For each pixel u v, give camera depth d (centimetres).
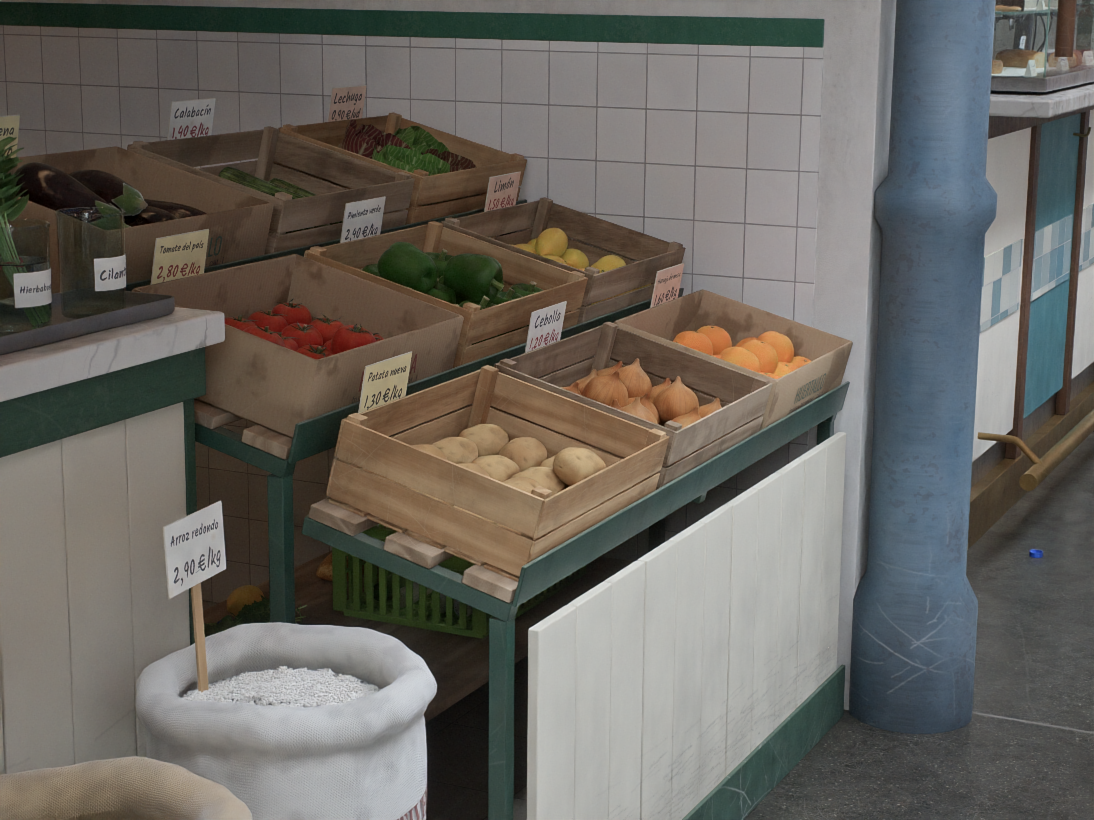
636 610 280.1
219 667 248.1
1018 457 526.9
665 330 356.4
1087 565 473.1
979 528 493.1
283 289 303.5
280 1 403.2
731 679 318.8
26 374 223.9
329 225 321.6
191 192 309.7
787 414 334.7
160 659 242.9
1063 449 494.9
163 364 250.6
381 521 258.8
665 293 353.1
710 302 367.8
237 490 430.0
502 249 336.3
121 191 287.7
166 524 258.2
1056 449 492.3
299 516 424.3
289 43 403.6
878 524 366.3
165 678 235.6
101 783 219.9
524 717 372.9
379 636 248.8
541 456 285.7
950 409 357.3
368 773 229.4
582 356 325.6
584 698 266.6
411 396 273.6
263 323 291.3
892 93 354.3
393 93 395.4
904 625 363.3
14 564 232.2
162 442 255.7
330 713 225.3
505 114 385.6
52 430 232.7
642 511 280.9
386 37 393.8
